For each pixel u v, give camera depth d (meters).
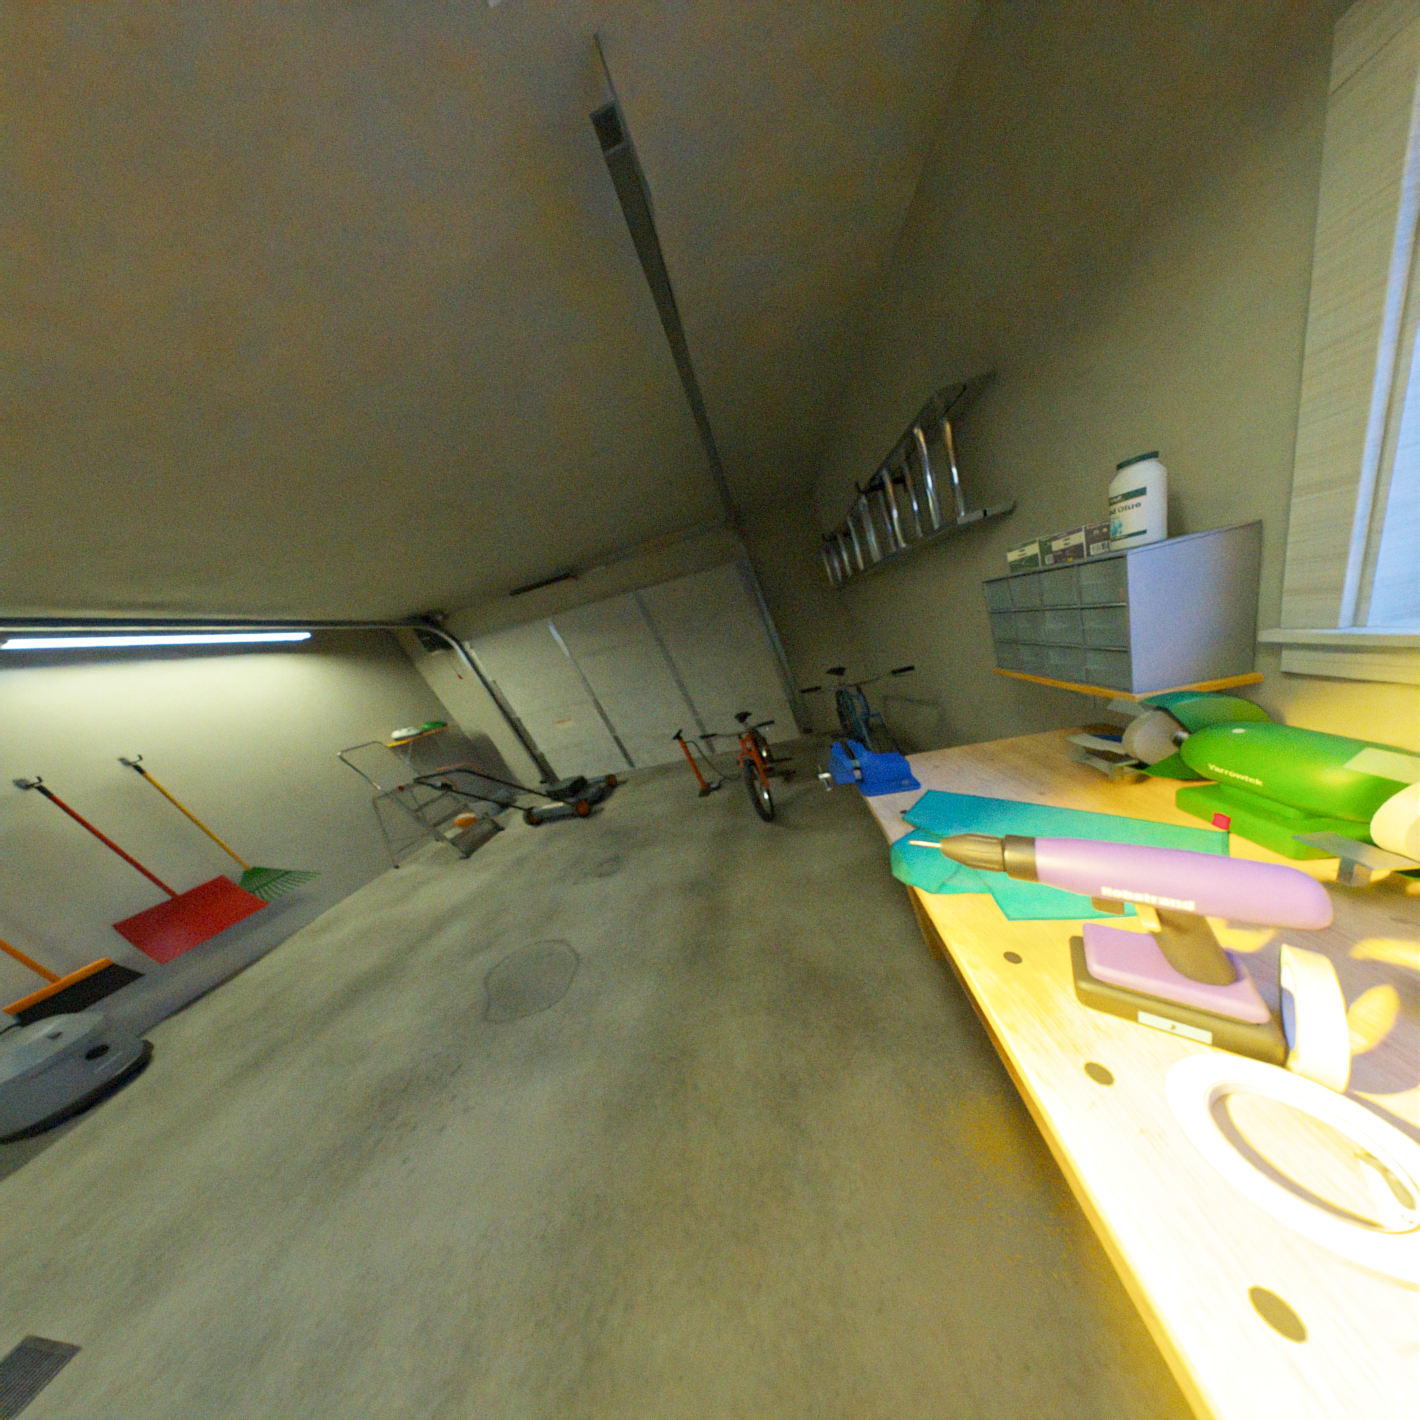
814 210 0.894
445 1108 1.133
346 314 0.859
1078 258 0.631
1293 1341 0.204
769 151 0.760
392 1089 1.233
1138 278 0.565
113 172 0.579
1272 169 0.420
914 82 0.712
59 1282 0.955
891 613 2.187
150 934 1.917
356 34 0.516
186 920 2.023
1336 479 0.445
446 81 0.574
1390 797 0.400
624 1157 0.917
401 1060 1.329
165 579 1.806
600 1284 0.738
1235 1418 0.190
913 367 1.161
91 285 0.700
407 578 2.610
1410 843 0.360
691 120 0.686
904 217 0.966
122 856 1.912
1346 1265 0.217
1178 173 0.488
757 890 1.723
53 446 0.995
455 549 2.327
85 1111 1.457
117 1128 1.348
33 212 0.598
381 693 3.486
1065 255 0.648
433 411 1.204
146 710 2.194
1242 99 0.422
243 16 0.483
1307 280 0.424
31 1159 1.313
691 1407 0.596
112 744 2.047
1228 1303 0.218
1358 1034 0.309
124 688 2.149
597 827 2.841
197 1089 1.426
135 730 2.133
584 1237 0.804
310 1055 1.448
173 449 1.098
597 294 0.962
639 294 0.990
